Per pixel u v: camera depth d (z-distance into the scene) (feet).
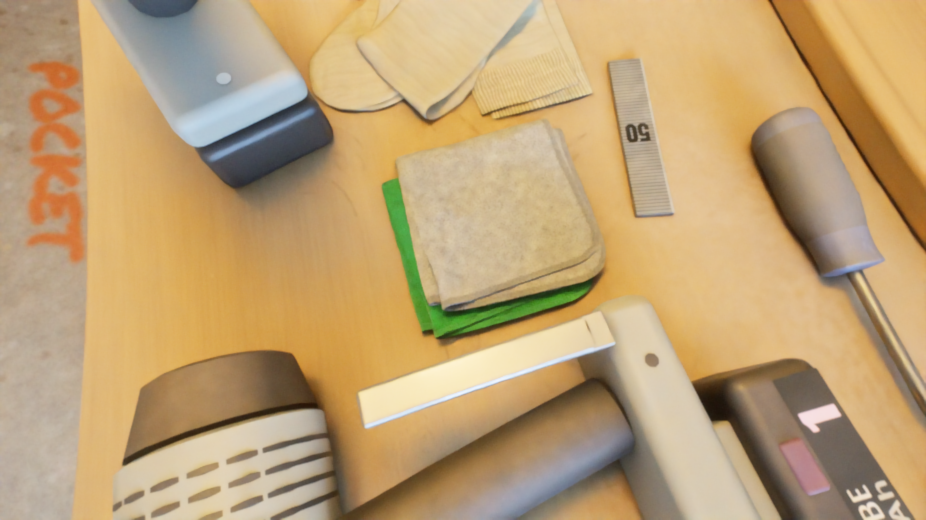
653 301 0.912
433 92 1.037
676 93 1.075
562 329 0.637
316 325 0.894
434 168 0.940
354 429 0.832
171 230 0.959
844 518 0.582
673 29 1.134
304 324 0.895
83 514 0.796
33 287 3.931
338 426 0.834
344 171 1.007
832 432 0.612
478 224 0.902
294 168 1.009
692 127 1.045
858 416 0.847
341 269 0.932
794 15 1.092
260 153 0.930
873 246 0.867
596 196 0.989
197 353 0.877
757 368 0.651
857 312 0.907
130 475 0.599
